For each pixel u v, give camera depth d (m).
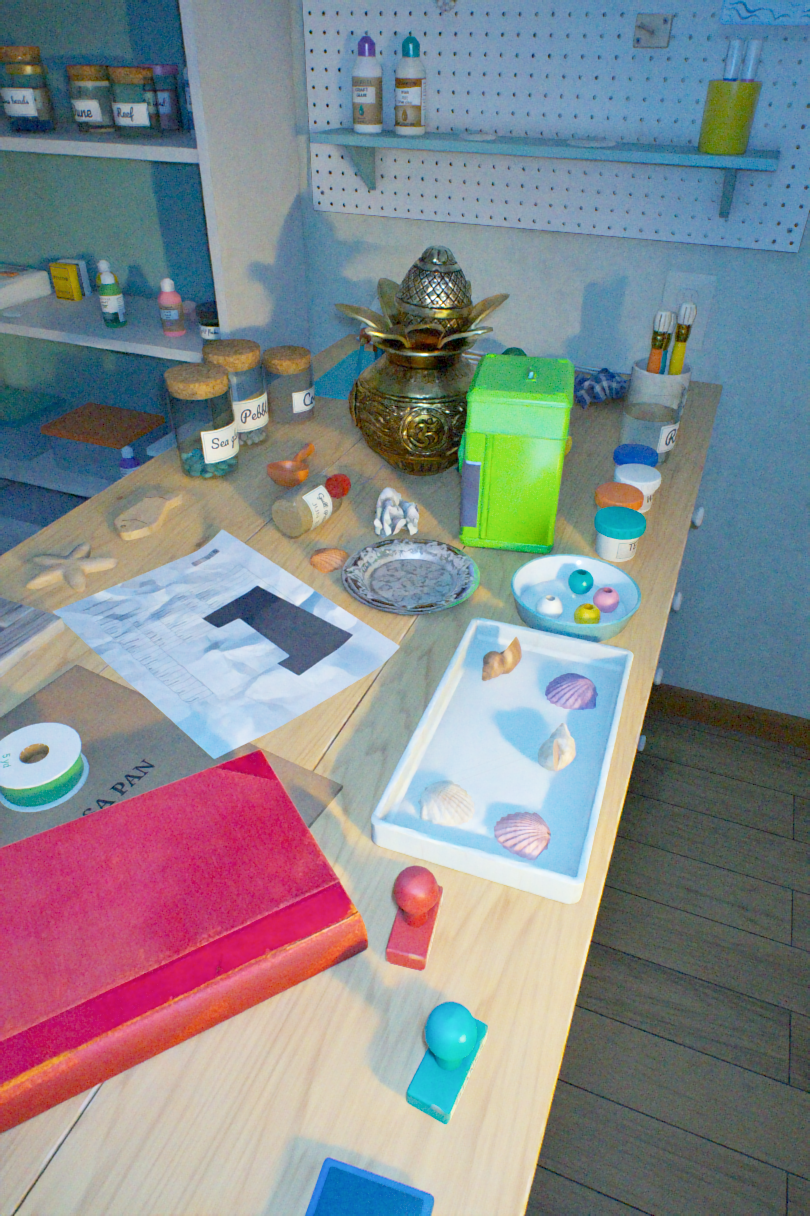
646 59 1.172
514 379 0.847
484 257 1.434
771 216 1.220
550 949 0.522
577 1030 1.234
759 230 1.236
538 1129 0.436
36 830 0.590
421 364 0.982
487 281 1.455
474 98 1.283
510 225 1.367
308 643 0.780
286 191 1.437
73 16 1.452
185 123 1.482
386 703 0.713
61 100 1.549
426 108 1.317
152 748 0.659
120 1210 0.403
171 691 0.719
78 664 0.752
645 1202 1.052
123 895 0.505
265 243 1.413
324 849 0.584
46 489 2.141
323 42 1.321
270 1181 0.414
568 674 0.726
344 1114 0.441
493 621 0.771
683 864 1.486
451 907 0.547
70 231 1.703
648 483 0.973
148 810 0.561
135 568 0.888
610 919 1.391
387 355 1.006
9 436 1.916
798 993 1.286
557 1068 0.462
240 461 1.113
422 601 0.840
